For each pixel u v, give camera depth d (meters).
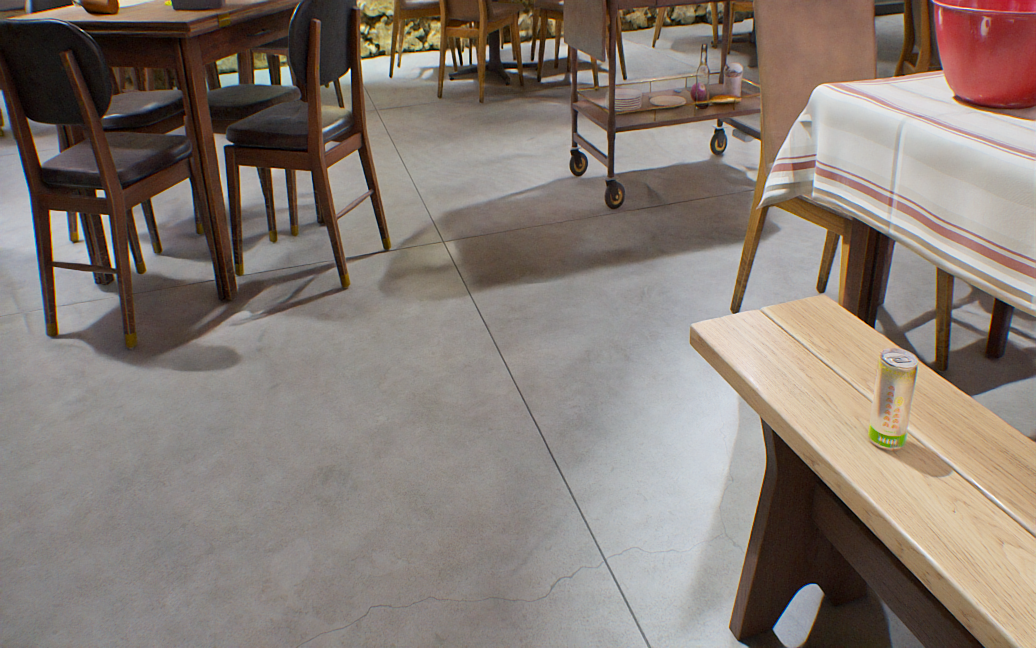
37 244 2.601
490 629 1.566
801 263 2.942
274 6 2.850
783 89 2.287
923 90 1.610
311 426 2.180
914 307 2.619
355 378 2.383
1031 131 1.344
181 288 2.977
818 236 3.149
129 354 2.565
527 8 7.088
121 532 1.849
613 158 3.401
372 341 2.571
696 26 7.480
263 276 3.039
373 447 2.087
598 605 1.606
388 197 3.745
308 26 2.634
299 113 3.002
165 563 1.758
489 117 4.927
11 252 3.354
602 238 3.219
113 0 2.637
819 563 1.519
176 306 2.849
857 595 1.587
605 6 3.177
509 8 5.298
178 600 1.664
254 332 2.657
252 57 4.938
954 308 2.603
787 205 2.297
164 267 3.151
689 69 5.879
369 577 1.697
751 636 1.527
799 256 2.996
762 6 2.242
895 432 1.161
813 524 1.477
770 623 1.530
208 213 2.747
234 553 1.775
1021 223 1.214
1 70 2.392
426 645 1.540
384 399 2.279
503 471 1.981
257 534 1.824
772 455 1.401
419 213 3.547
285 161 2.821
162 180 2.668
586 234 3.262
